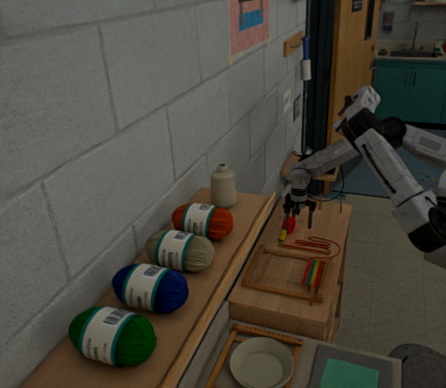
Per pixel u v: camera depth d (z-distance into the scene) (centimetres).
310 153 224.9
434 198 122.6
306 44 218.1
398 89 510.6
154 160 95.2
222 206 108.2
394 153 129.0
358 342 232.9
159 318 76.1
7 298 60.4
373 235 324.1
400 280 277.1
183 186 111.1
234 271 87.4
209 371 131.9
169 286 74.1
